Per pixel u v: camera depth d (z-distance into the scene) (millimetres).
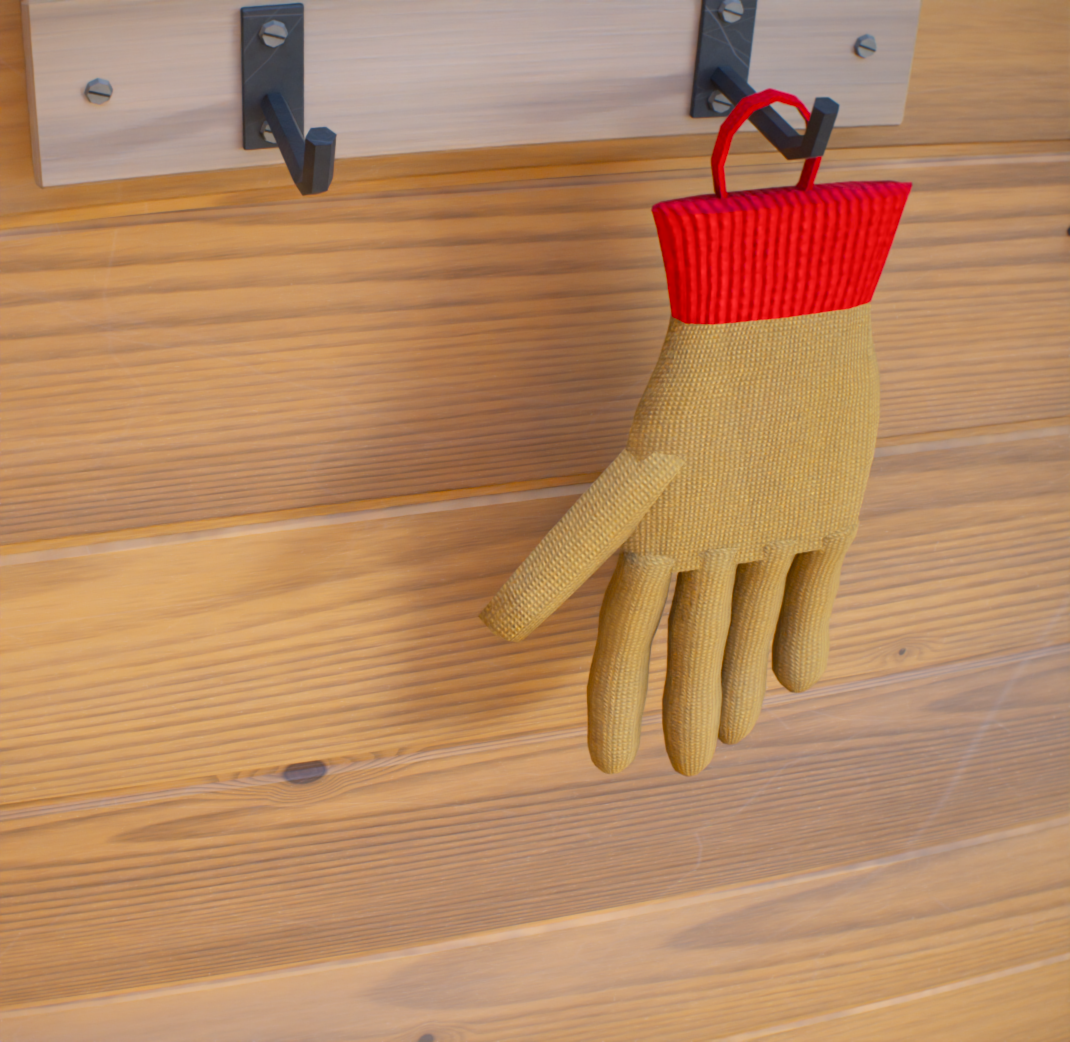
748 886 809
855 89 536
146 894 714
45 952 723
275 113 481
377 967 778
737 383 535
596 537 561
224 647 643
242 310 560
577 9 500
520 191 556
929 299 620
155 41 477
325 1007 787
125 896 712
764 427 548
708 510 565
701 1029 871
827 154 575
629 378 611
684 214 497
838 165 578
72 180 497
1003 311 631
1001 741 787
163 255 541
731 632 615
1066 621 747
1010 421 665
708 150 562
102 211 529
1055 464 686
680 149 559
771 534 578
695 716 625
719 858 787
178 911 725
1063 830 846
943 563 705
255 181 533
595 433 622
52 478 582
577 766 726
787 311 522
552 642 679
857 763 770
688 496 560
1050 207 606
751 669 625
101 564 608
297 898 737
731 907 812
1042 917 891
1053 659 760
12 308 540
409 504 626
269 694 662
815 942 848
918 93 565
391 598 647
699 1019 865
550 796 733
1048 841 848
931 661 740
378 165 539
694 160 565
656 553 574
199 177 528
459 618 661
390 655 664
